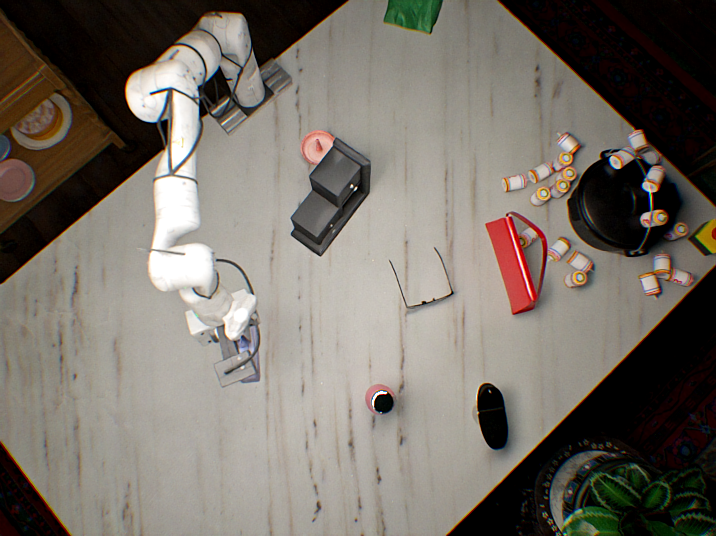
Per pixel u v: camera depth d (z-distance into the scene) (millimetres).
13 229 2458
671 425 2273
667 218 1423
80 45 2625
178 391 1468
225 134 1602
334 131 1601
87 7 2663
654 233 1414
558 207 1554
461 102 1615
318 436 1444
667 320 2353
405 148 1590
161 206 887
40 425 1454
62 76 2354
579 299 1506
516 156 1583
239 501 1416
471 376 1470
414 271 1523
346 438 1443
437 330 1493
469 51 1645
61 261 1536
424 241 1539
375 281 1519
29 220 2465
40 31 2641
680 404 2288
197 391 1468
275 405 1460
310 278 1522
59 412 1460
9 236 2452
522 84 1624
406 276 1521
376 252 1534
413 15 1627
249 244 1541
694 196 1557
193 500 1417
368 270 1525
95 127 2341
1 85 1810
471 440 1439
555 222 1546
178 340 1493
